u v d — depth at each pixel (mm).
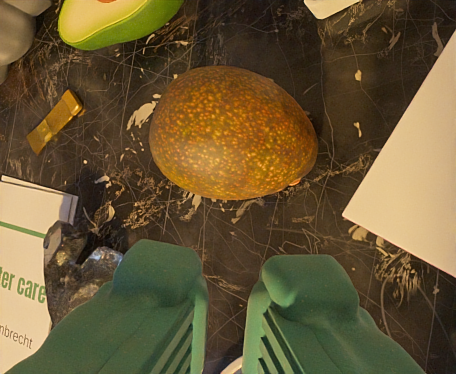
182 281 96
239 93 250
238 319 325
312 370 78
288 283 91
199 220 346
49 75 446
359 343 86
